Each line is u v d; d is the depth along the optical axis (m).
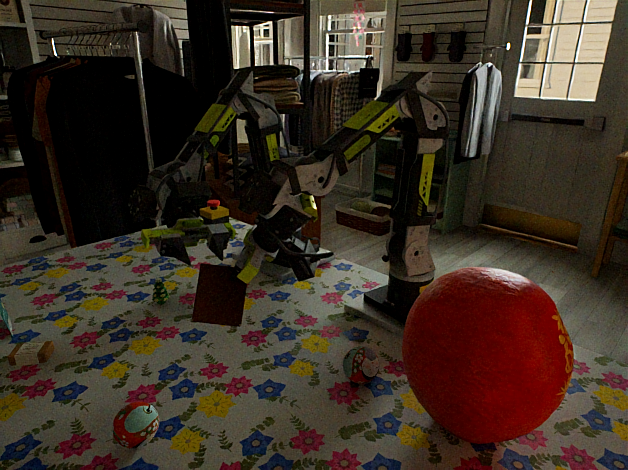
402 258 0.896
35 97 1.592
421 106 0.778
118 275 1.123
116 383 0.745
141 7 3.351
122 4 3.354
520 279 0.594
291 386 0.745
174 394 0.723
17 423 0.660
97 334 0.878
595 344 2.313
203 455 0.611
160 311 0.963
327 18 4.589
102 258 1.219
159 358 0.810
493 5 3.406
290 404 0.706
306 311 0.973
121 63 1.569
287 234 0.771
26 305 0.978
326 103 4.017
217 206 1.469
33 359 0.784
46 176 1.770
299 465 0.598
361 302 0.981
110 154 1.609
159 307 0.979
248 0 1.784
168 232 0.890
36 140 1.719
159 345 0.847
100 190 1.605
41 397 0.711
